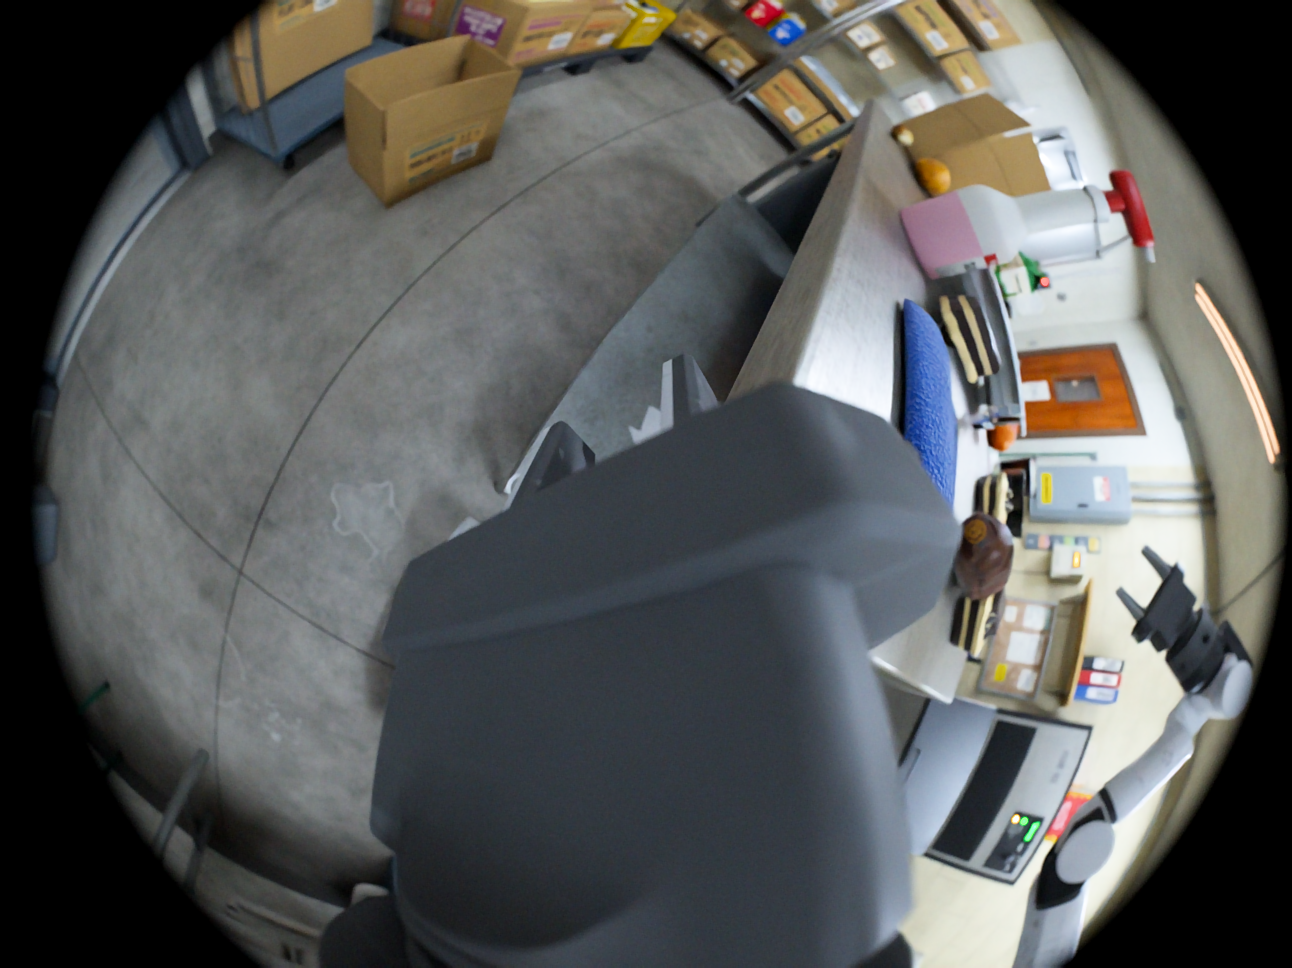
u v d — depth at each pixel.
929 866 0.778
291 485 0.574
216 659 0.371
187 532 0.358
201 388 0.376
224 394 0.431
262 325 0.480
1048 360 1.674
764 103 1.364
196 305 0.310
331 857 0.397
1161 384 0.668
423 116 0.408
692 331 0.906
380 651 0.689
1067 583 1.122
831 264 0.144
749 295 1.034
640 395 0.822
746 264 1.033
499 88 0.472
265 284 0.459
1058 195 0.099
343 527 0.657
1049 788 0.446
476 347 0.837
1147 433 0.791
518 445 0.913
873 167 0.223
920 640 0.223
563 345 0.972
